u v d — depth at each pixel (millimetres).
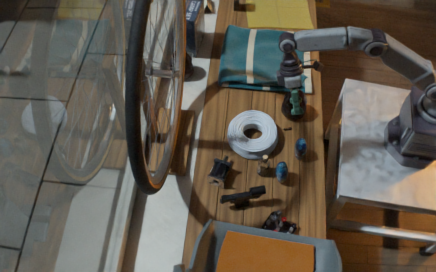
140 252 1302
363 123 1643
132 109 893
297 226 1351
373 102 1699
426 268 1811
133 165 976
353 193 1482
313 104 1611
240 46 1742
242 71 1670
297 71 1228
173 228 1346
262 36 1758
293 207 1387
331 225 1716
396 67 1216
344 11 2716
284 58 1213
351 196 1476
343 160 1554
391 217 1949
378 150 1578
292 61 1211
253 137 1530
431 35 2622
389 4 2774
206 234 1053
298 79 1226
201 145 1510
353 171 1530
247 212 1377
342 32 1141
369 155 1566
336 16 2686
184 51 1499
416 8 2764
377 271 1811
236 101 1614
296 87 1247
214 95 1629
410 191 1485
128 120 904
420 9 2760
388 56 1181
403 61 1192
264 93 1636
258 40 1756
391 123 1590
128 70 874
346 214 1960
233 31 1753
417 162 1501
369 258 1844
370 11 2725
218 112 1587
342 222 1720
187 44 1674
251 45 1747
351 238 1896
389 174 1523
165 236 1332
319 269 1031
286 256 1046
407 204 1458
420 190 1487
